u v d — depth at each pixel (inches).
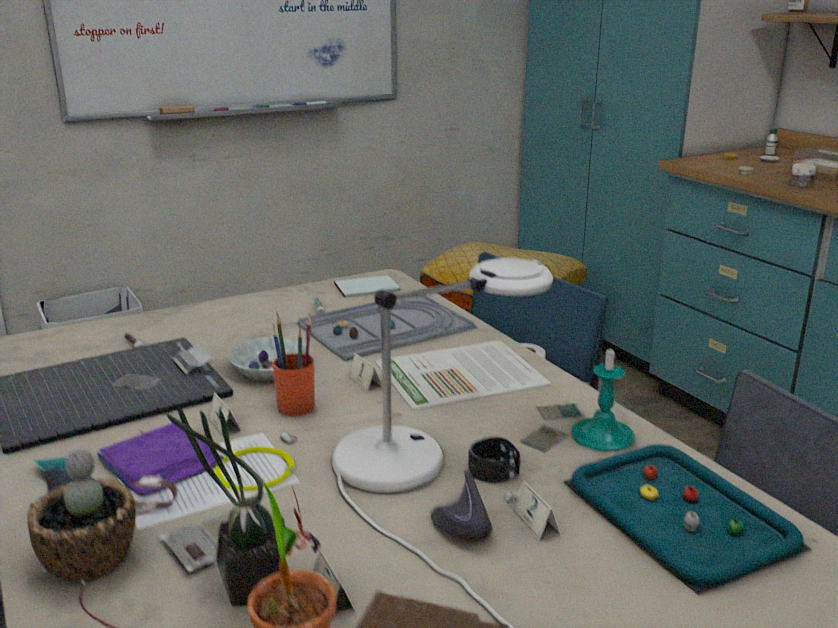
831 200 90.19
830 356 94.68
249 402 59.31
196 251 123.34
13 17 102.88
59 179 111.20
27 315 114.82
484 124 140.36
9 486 49.68
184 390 59.94
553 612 39.71
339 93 125.64
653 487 48.00
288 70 120.77
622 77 119.23
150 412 57.22
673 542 44.12
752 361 104.47
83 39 106.82
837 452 50.13
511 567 42.71
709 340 110.01
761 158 108.93
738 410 56.89
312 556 43.54
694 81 109.67
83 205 113.69
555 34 130.31
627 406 120.00
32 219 111.19
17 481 50.16
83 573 41.13
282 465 51.62
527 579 41.87
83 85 108.51
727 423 57.80
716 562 42.64
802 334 97.84
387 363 49.16
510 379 62.44
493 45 136.33
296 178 127.21
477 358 65.90
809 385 97.80
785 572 42.45
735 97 114.21
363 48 125.20
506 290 51.26
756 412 55.51
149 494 48.79
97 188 113.84
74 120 109.16
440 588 41.25
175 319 73.76
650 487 48.01
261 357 64.54
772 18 107.52
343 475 49.69
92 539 40.45
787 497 53.41
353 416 57.38
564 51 129.16
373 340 68.67
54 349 67.86
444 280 124.11
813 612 39.83
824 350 95.21
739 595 40.86
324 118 126.29
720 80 111.84
